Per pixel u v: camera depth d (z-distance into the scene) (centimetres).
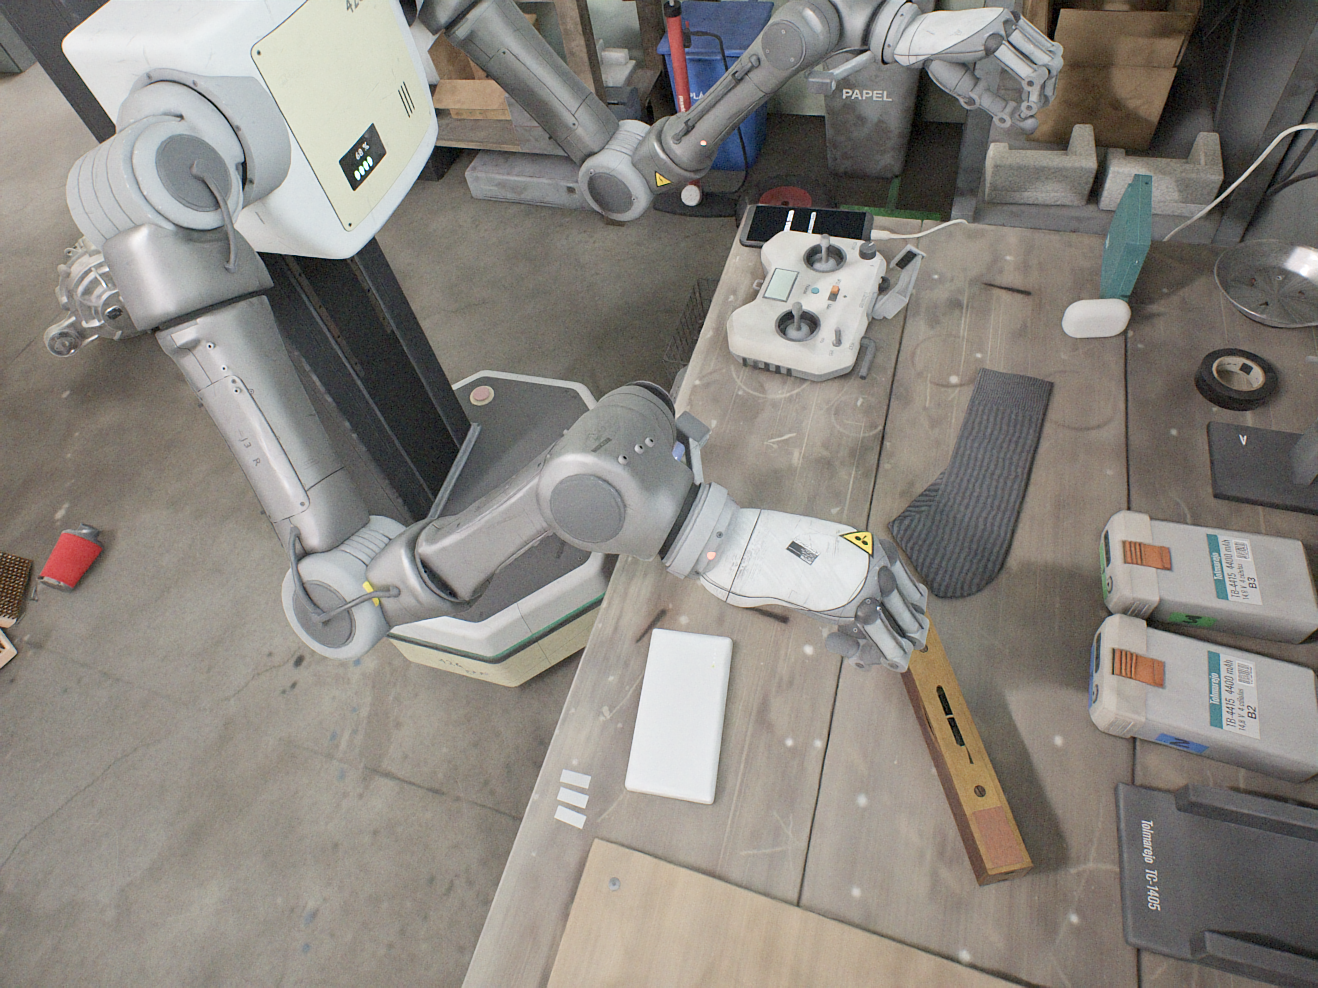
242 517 190.7
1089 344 87.2
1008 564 73.9
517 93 107.4
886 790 64.2
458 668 152.9
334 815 146.9
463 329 217.8
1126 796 60.2
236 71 74.6
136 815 152.2
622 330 208.9
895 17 85.1
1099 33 130.2
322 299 115.8
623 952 58.8
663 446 57.5
